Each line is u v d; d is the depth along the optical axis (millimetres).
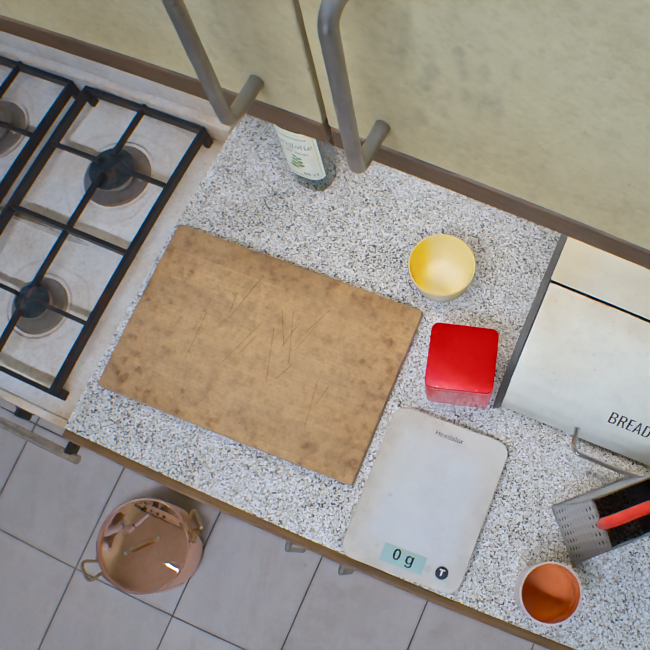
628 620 937
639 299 885
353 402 964
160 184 1047
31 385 957
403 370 1000
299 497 947
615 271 892
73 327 1024
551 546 954
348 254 1038
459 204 1070
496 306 1034
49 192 1076
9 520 1752
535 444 987
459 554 926
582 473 982
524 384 921
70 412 993
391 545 922
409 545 924
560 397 917
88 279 1044
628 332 879
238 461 953
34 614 1699
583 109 335
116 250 1016
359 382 971
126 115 1119
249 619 1741
